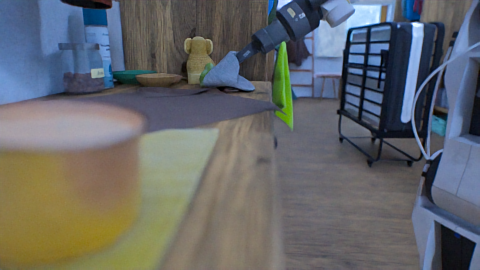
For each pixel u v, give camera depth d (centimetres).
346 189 192.8
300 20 67.1
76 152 11.3
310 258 128.6
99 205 12.5
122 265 12.4
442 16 322.1
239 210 17.4
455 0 317.0
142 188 19.5
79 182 11.7
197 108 46.2
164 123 37.1
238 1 85.0
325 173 217.9
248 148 28.3
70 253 12.3
